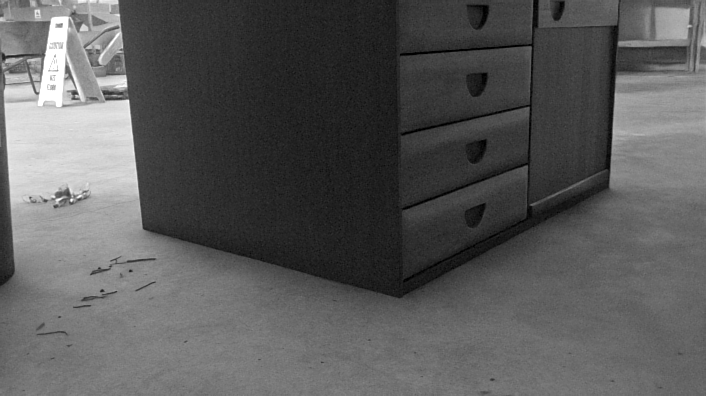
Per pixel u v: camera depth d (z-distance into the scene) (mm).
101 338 1026
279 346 980
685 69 6375
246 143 1311
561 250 1362
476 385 855
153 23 1422
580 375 872
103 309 1137
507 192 1400
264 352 963
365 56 1085
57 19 4796
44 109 4622
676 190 1820
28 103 5130
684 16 6334
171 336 1025
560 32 1522
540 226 1531
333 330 1027
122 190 2037
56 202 1849
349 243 1190
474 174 1286
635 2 6451
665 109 3545
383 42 1057
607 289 1153
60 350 990
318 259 1248
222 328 1047
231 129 1331
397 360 927
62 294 1210
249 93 1277
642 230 1476
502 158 1363
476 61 1238
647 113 3410
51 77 4798
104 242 1516
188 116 1410
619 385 844
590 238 1433
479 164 1293
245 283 1235
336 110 1147
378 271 1160
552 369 889
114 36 8903
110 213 1770
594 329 1002
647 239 1414
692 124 2992
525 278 1216
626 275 1214
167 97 1443
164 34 1406
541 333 995
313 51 1154
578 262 1289
